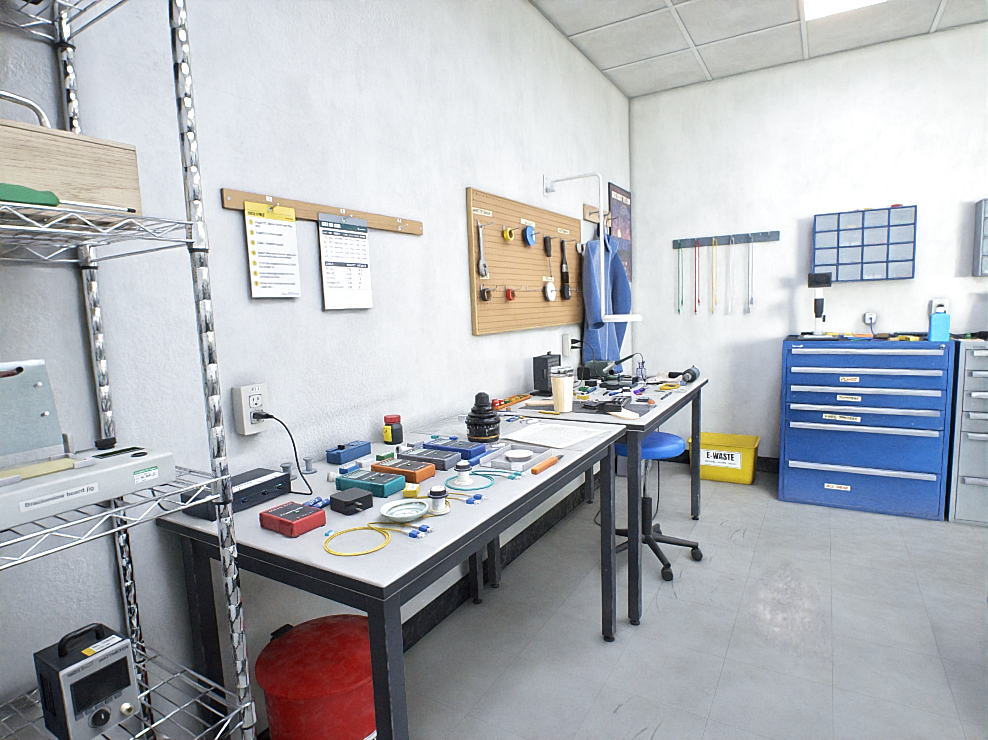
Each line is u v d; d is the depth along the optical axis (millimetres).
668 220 3819
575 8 2635
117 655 870
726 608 2084
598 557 2552
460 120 2106
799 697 1599
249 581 1375
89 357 1059
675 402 2248
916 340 2827
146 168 1138
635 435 1913
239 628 914
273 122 1398
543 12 2659
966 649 1770
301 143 1475
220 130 1276
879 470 2863
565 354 2973
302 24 1464
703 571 2377
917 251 3127
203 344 854
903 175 3117
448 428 1901
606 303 3314
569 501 3118
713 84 3568
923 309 3145
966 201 2987
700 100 3620
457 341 2131
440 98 1994
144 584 1157
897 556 2426
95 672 841
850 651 1794
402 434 1725
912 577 2240
